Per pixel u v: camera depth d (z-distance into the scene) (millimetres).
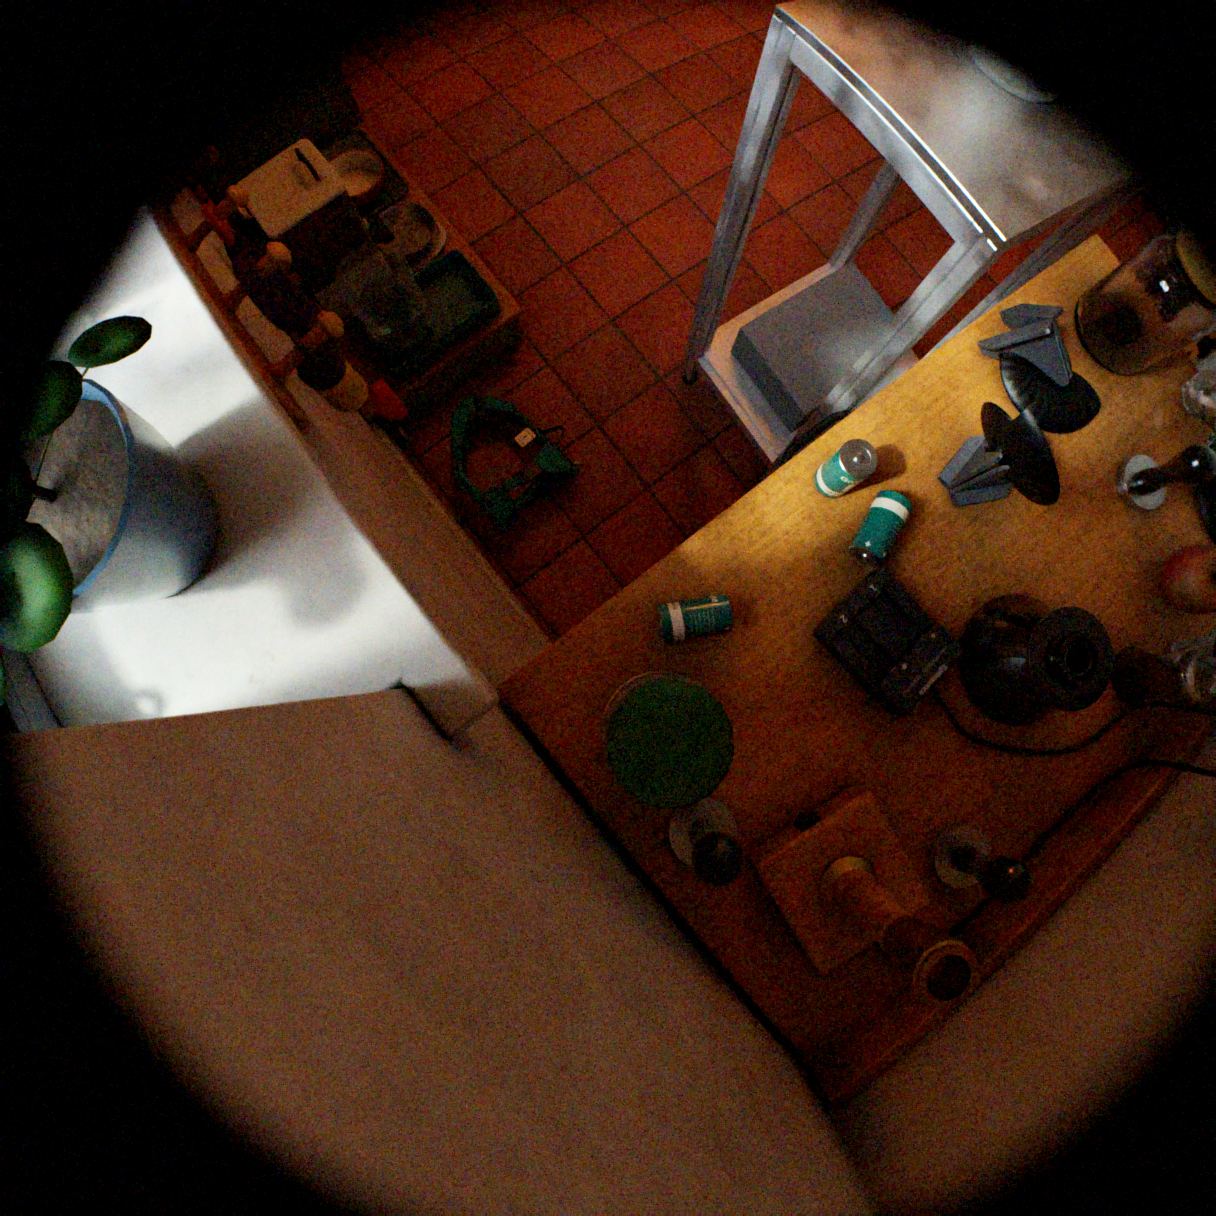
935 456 530
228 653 303
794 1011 490
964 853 485
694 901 488
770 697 504
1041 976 426
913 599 494
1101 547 541
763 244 1486
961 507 529
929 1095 401
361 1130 98
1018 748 518
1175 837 437
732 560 508
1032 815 519
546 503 1398
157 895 97
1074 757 526
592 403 1421
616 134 1471
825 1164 330
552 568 1390
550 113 1459
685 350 1320
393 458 1248
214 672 302
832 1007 493
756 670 504
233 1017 93
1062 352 502
